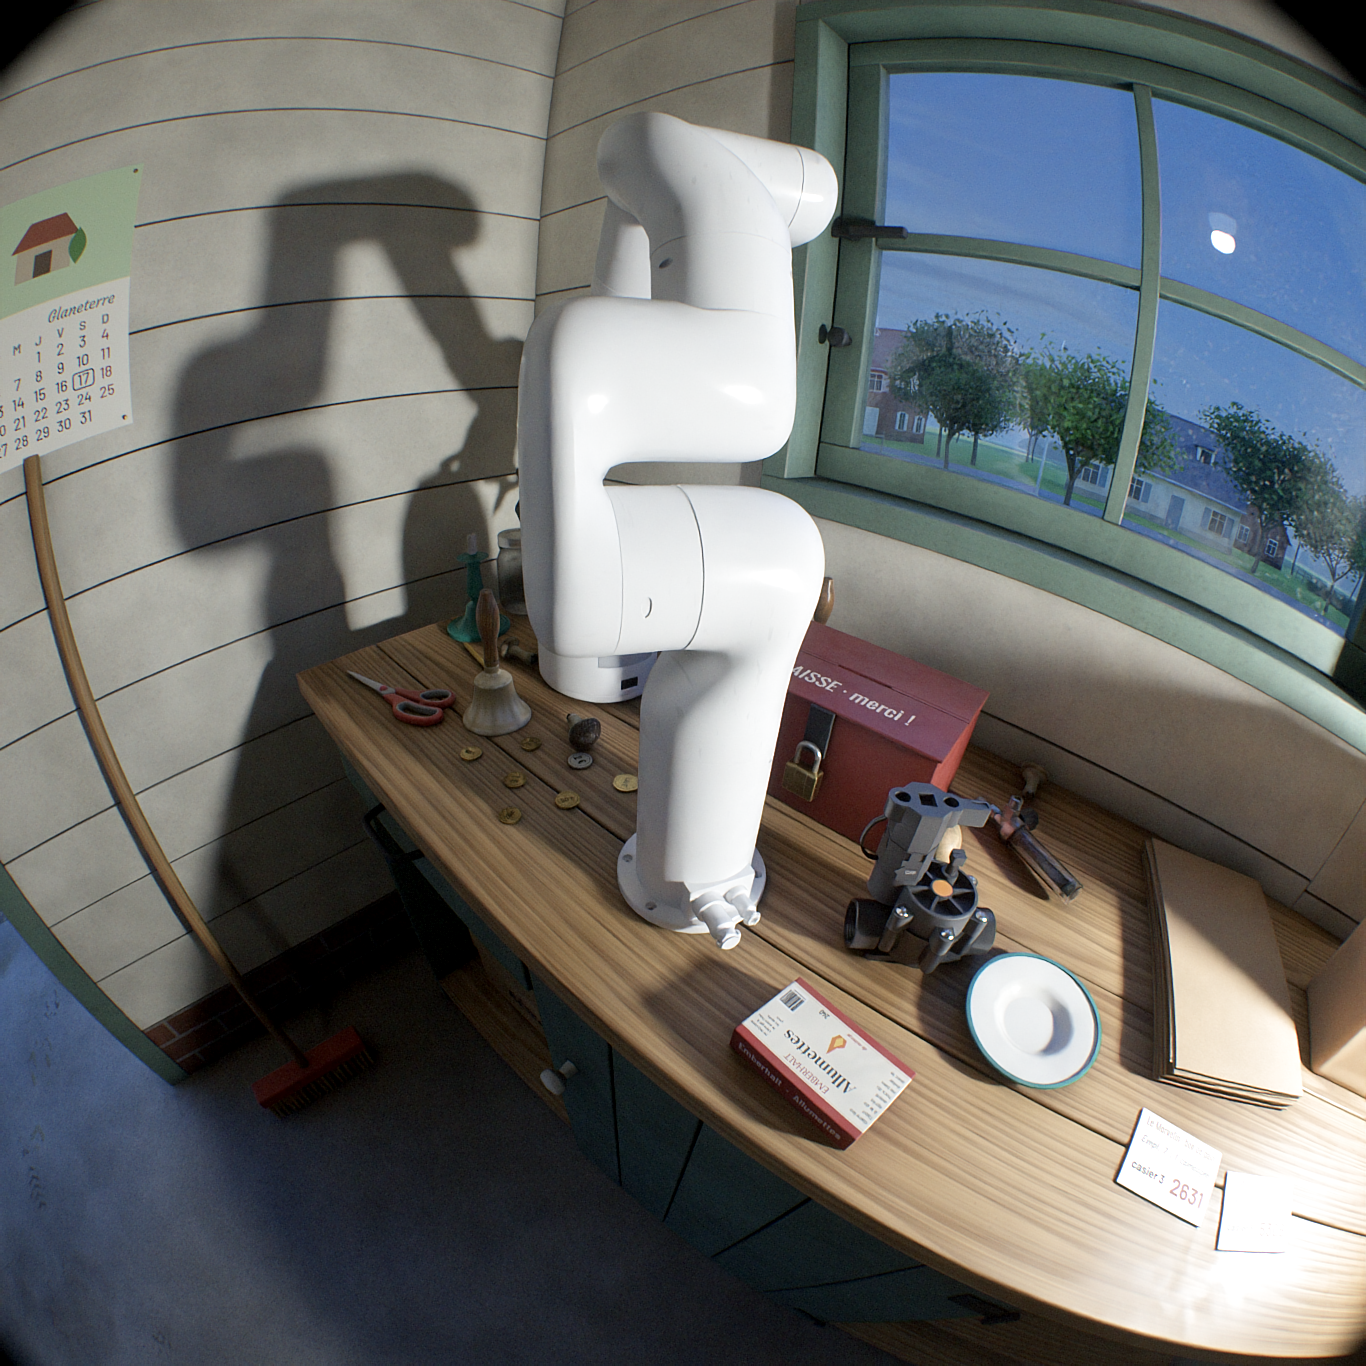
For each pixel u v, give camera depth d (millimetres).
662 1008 366
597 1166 848
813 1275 421
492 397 930
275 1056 972
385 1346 483
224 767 802
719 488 301
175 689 689
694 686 340
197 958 835
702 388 253
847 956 409
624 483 928
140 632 611
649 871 430
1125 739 534
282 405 655
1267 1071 227
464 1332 555
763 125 485
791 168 263
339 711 647
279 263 527
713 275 241
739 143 249
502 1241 741
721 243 234
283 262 530
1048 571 530
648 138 215
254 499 688
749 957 407
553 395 233
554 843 497
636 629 288
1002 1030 334
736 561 285
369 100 439
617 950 406
